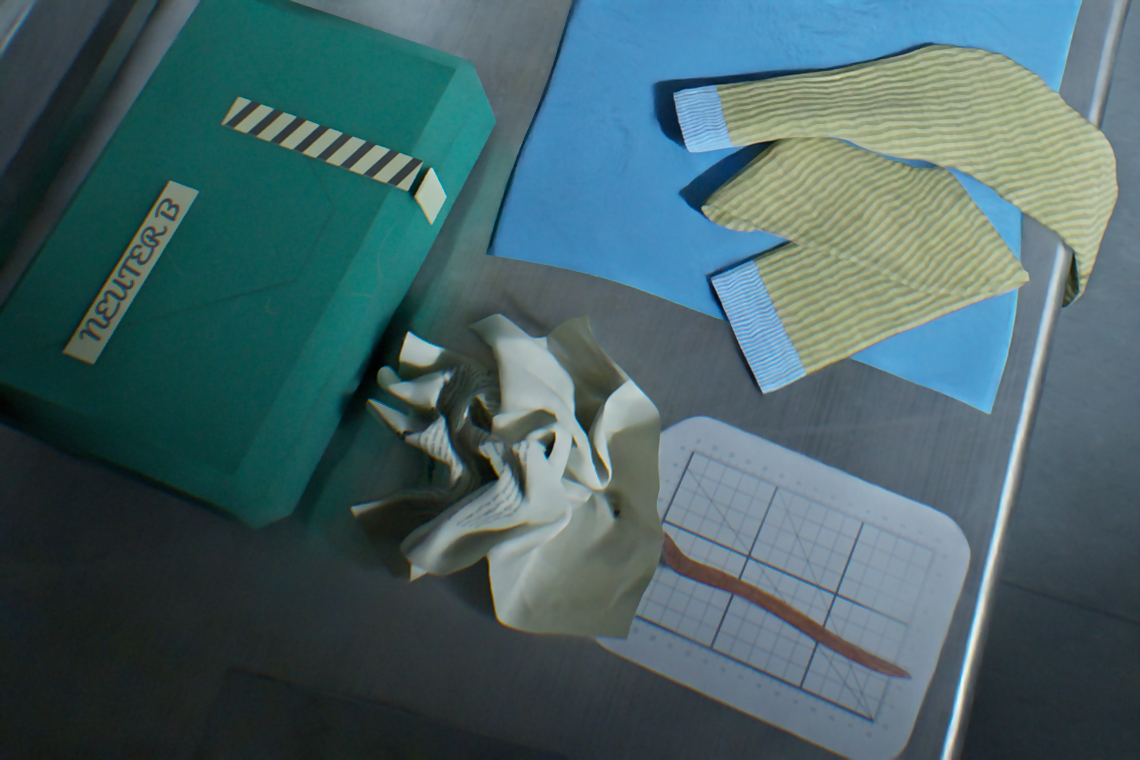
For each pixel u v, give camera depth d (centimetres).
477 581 85.7
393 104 92.5
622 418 87.1
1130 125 199.3
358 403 91.0
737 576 85.1
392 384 86.8
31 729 82.7
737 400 90.3
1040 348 91.4
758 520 86.6
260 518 85.1
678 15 103.3
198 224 88.9
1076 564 172.6
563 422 83.1
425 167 91.3
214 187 90.1
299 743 77.5
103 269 87.8
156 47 103.5
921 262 92.7
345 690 83.2
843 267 93.4
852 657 82.3
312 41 94.9
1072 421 180.6
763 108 97.4
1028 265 93.9
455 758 76.9
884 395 90.2
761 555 85.7
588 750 81.3
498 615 83.7
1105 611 170.1
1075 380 183.0
